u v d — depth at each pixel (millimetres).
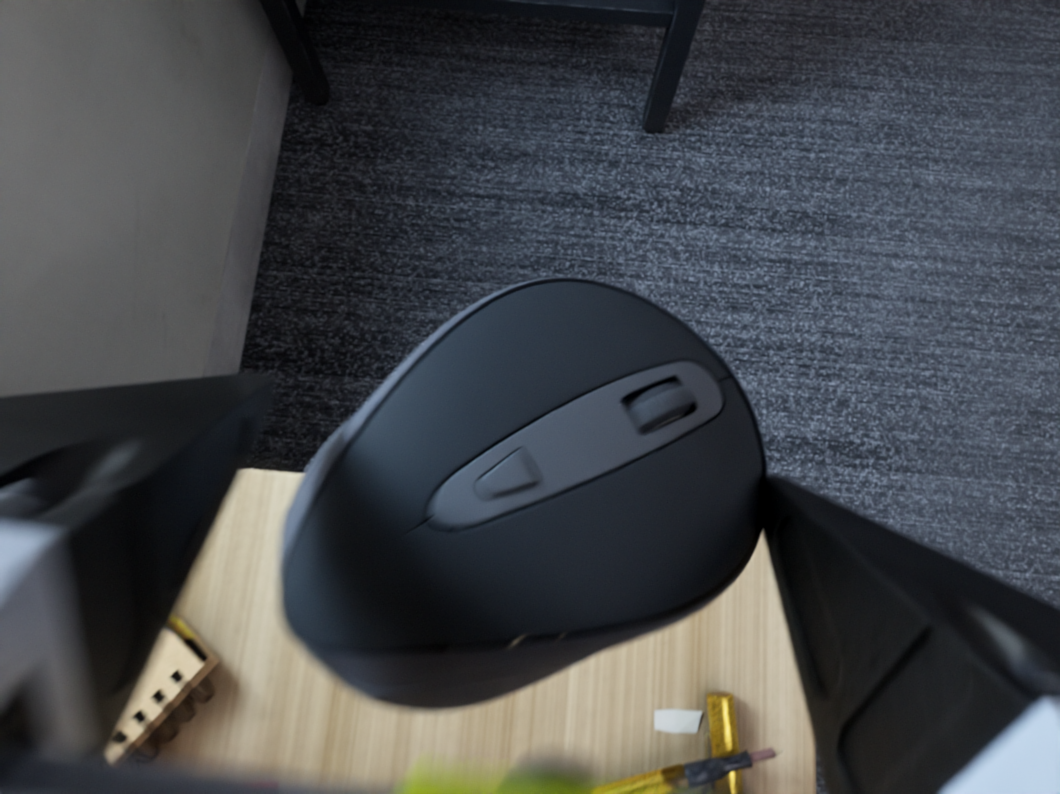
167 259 994
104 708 76
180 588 93
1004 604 93
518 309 124
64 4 754
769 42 1387
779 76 1371
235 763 398
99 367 863
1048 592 1158
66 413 86
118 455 79
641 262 1284
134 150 897
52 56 743
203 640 413
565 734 402
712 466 122
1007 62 1379
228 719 404
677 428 121
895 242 1294
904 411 1224
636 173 1323
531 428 112
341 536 112
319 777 397
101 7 813
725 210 1307
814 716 102
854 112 1354
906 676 86
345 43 1383
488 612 105
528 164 1327
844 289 1274
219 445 97
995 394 1231
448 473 108
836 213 1307
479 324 121
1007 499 1191
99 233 841
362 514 110
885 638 90
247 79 1198
